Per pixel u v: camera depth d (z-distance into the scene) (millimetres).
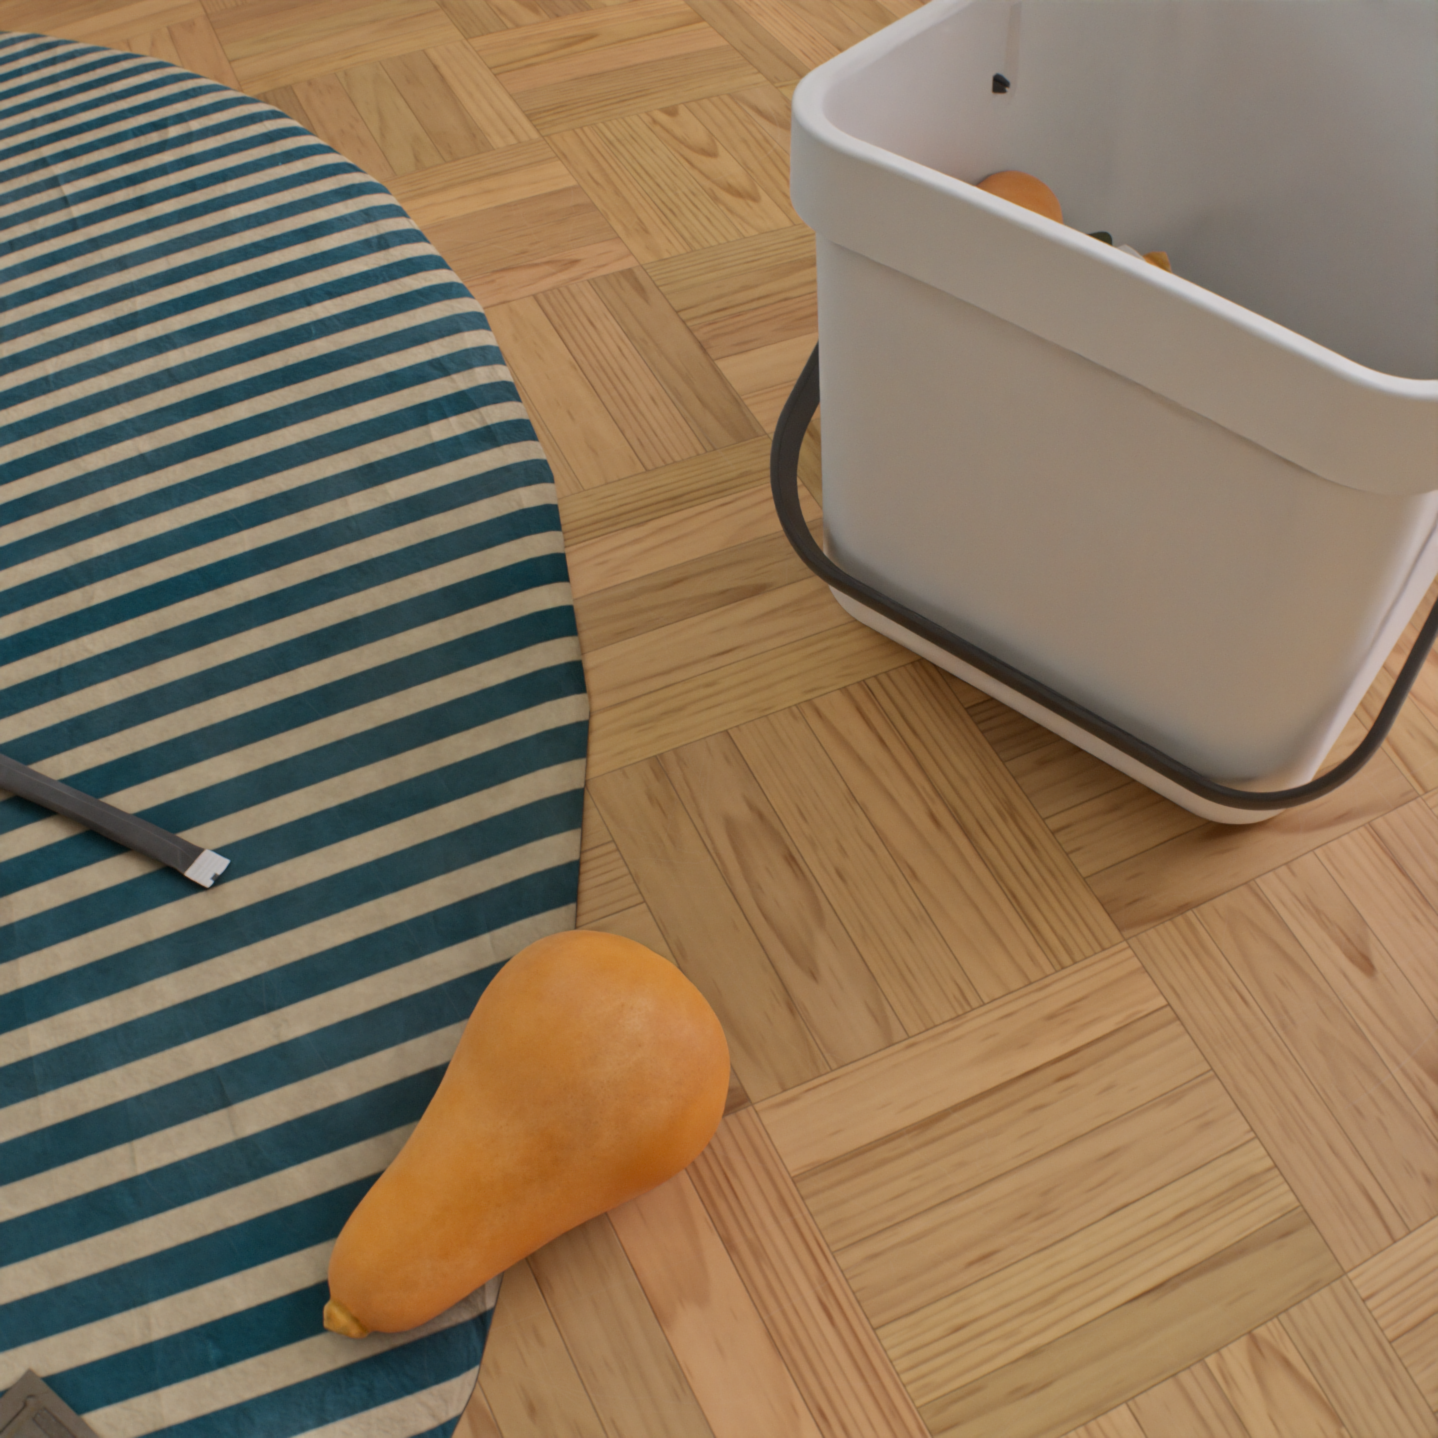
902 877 495
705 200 720
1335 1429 383
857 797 514
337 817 502
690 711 535
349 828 499
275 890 485
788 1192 432
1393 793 513
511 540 576
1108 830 505
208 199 722
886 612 514
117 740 521
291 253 691
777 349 651
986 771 520
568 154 747
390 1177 393
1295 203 595
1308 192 588
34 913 479
